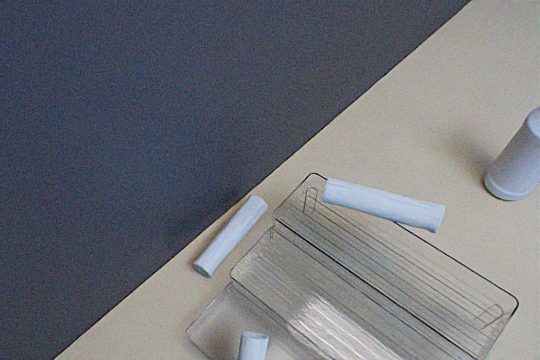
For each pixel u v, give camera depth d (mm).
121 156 454
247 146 633
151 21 377
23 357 556
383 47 766
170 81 438
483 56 866
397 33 772
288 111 658
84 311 593
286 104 640
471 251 670
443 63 861
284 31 526
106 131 418
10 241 417
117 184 477
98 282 572
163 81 431
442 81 839
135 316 637
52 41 325
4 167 362
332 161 759
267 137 661
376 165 752
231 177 656
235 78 512
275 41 525
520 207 703
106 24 348
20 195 392
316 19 560
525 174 647
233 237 659
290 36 541
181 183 567
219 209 694
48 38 321
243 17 458
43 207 420
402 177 738
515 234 681
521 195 689
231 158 621
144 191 520
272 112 625
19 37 306
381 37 735
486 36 892
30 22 306
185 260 677
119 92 400
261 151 675
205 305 641
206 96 494
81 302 573
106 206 487
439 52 876
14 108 336
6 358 531
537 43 876
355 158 760
